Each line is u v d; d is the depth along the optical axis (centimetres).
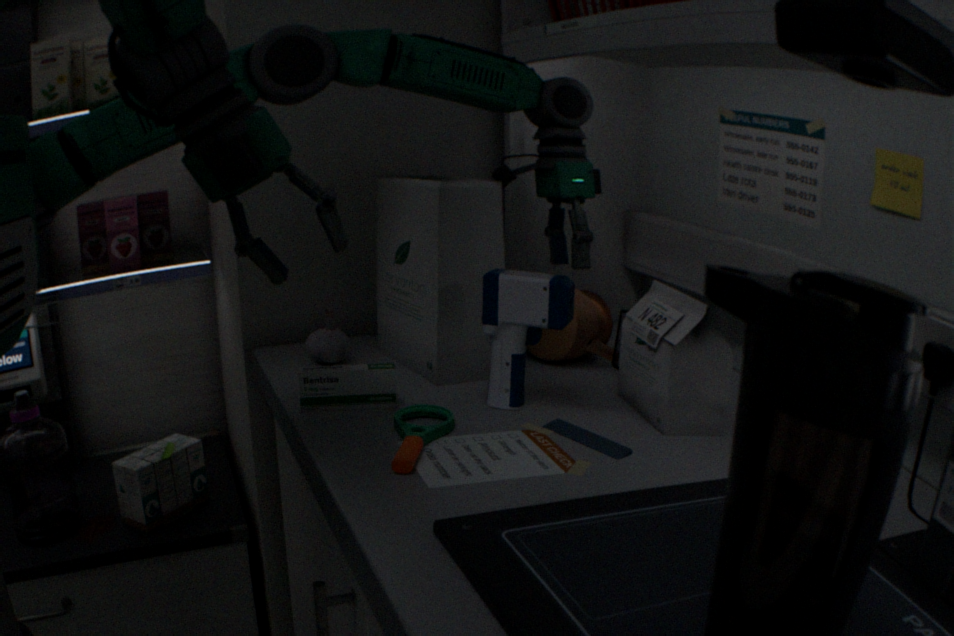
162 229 121.3
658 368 72.2
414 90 75.5
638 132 97.3
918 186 54.5
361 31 67.4
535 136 81.9
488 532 54.8
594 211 103.4
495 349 76.5
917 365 25.6
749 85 73.2
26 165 58.3
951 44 21.8
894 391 25.8
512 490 63.2
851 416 26.8
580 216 83.3
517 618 45.9
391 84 73.3
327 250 100.8
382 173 96.4
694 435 74.1
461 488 63.6
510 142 94.4
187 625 133.1
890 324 25.9
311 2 79.0
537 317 72.1
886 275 64.3
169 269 118.0
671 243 95.7
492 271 72.2
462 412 79.0
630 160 99.8
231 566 129.5
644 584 48.6
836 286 26.8
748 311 30.3
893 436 27.1
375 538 56.8
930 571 46.9
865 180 61.8
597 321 90.9
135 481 119.7
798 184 72.7
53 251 130.4
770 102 71.1
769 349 28.7
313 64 67.3
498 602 47.4
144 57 42.0
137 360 148.4
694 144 88.9
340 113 89.9
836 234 69.8
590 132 95.9
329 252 101.1
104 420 153.0
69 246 131.0
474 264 80.7
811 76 62.2
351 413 79.3
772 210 79.0
